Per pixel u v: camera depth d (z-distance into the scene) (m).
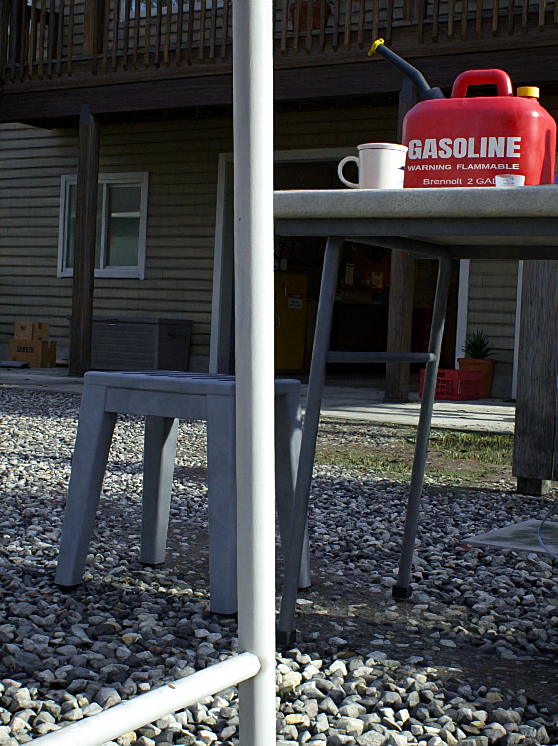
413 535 2.395
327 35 9.473
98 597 2.306
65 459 4.513
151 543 2.594
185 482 4.037
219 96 10.058
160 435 2.545
